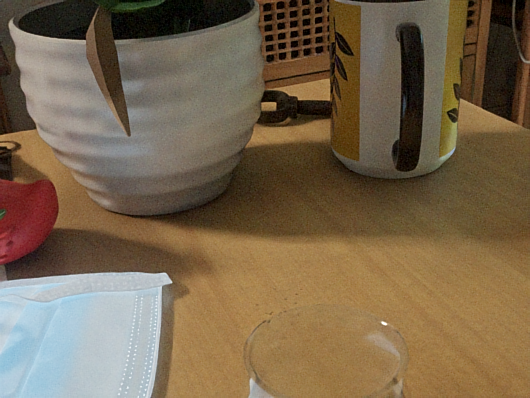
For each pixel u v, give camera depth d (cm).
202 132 43.3
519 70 179.1
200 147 43.7
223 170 47.2
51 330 34.9
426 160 49.3
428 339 34.9
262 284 39.7
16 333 34.9
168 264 42.1
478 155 53.1
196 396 32.3
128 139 42.2
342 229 44.6
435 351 34.1
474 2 166.3
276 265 41.4
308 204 47.8
